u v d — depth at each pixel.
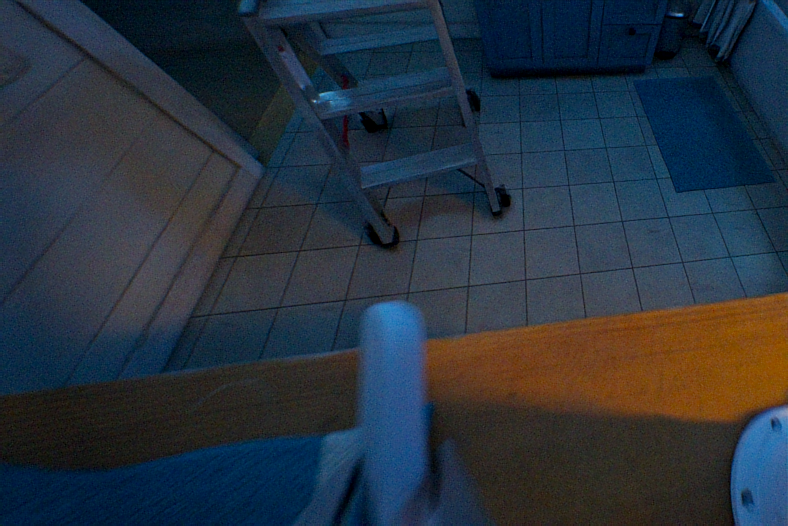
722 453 0.251
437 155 1.144
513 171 1.483
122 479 0.215
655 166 1.560
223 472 0.221
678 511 0.231
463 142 1.557
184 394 0.248
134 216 0.950
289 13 0.779
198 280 1.095
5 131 0.730
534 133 1.622
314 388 0.256
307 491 0.218
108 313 0.879
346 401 0.252
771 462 0.234
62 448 0.226
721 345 0.295
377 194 1.365
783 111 1.596
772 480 0.223
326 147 0.943
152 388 0.248
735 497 0.231
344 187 1.373
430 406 0.250
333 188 1.366
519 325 1.120
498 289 1.183
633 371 0.278
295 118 1.564
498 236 1.299
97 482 0.214
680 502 0.234
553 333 0.290
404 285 1.167
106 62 0.899
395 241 1.208
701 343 0.295
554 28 1.589
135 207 0.953
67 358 0.799
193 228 1.106
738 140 1.685
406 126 1.587
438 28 0.892
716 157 1.610
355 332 1.072
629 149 1.608
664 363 0.283
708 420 0.263
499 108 1.702
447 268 1.212
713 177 1.537
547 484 0.234
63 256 0.804
